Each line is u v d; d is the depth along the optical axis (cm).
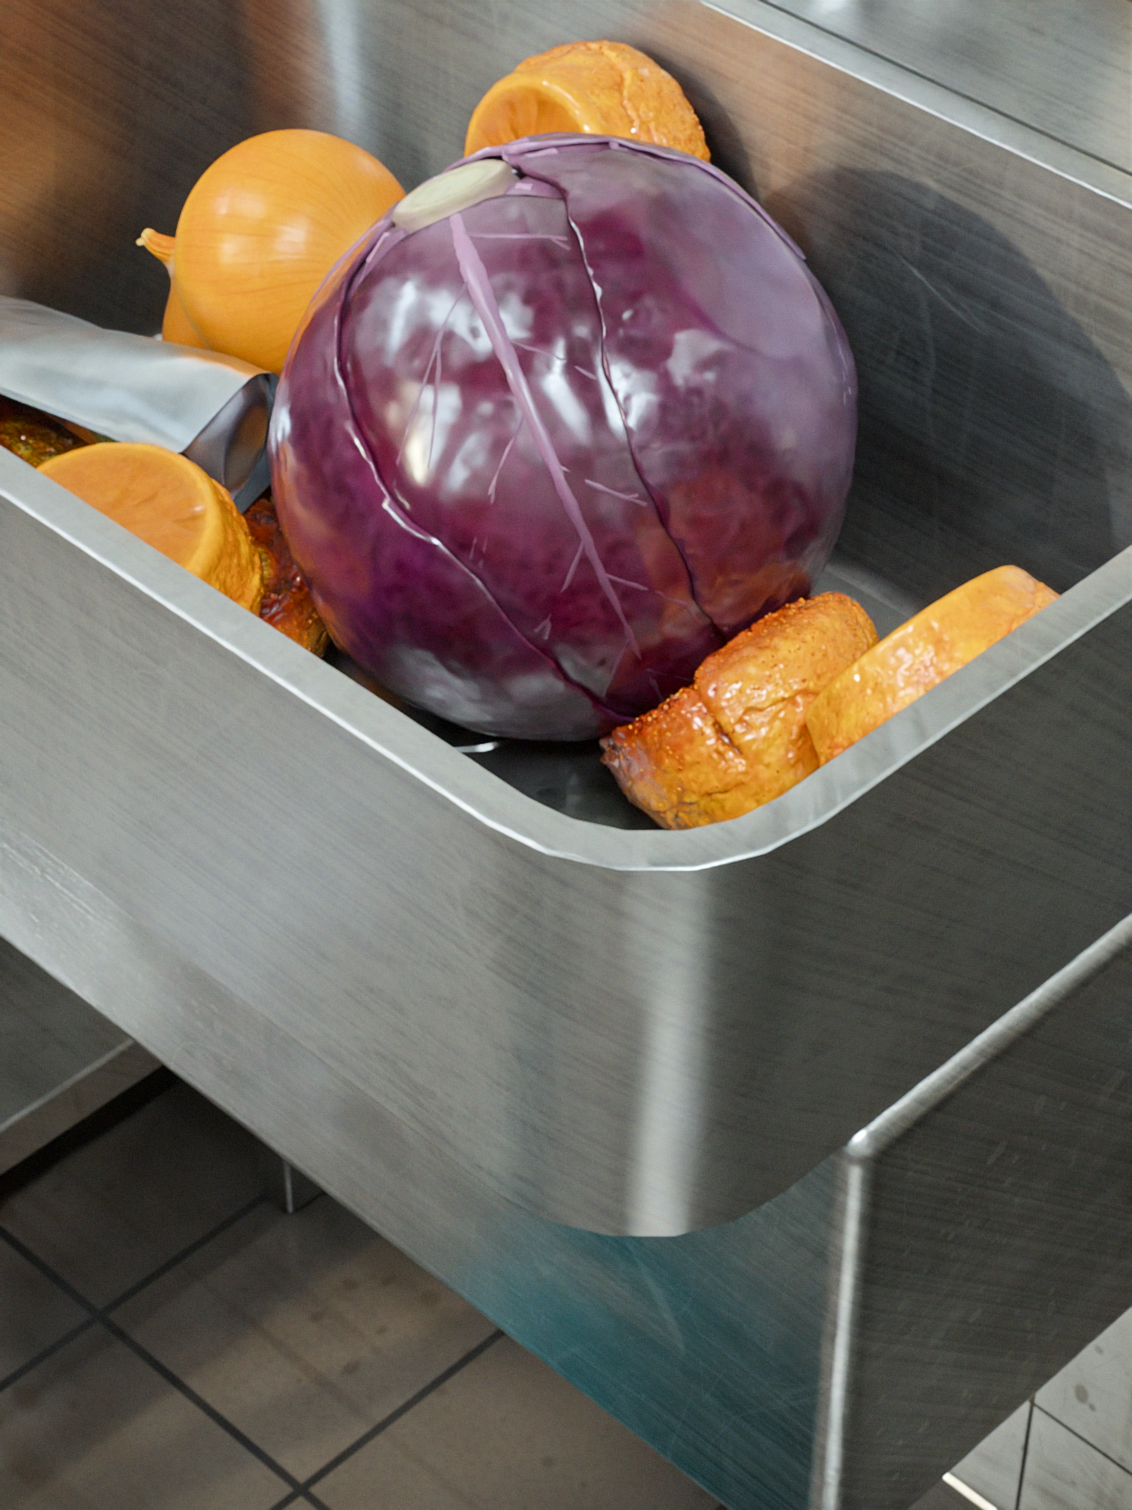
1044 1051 92.4
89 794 88.9
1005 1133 93.1
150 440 94.9
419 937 78.9
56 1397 167.8
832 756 84.4
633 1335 100.4
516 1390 168.1
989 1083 90.8
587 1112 79.5
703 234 88.3
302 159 97.0
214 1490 163.6
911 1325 94.8
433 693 90.3
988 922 84.1
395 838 76.6
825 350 88.9
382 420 86.7
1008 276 94.6
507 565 86.2
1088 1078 95.6
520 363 85.3
